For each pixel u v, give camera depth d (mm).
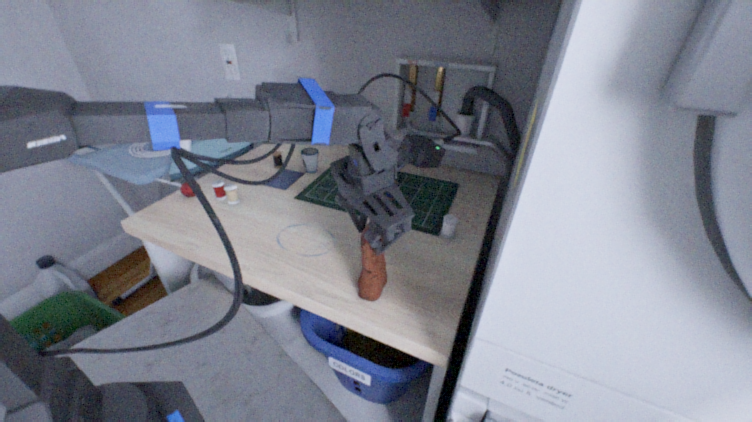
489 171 923
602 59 195
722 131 170
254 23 1015
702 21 159
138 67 1355
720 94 159
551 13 693
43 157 204
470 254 647
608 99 203
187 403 466
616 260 251
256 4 815
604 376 310
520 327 325
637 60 188
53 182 1579
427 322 517
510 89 798
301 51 993
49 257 1521
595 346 298
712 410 279
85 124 221
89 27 1364
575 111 214
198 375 508
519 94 795
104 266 1875
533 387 362
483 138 838
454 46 804
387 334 506
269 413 463
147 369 516
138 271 1867
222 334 568
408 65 868
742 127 159
